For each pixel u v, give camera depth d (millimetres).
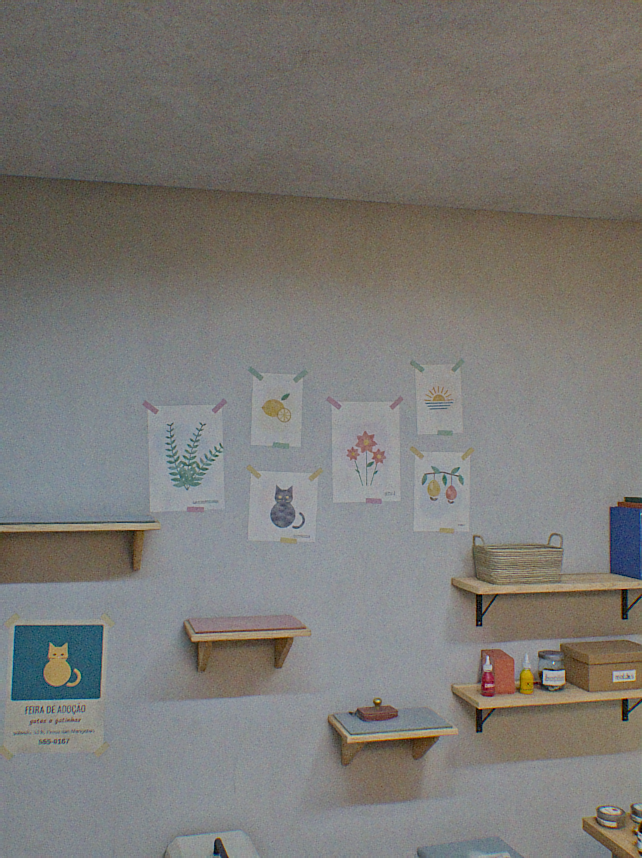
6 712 2399
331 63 1715
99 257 2496
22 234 2449
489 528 2752
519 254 2805
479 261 2772
